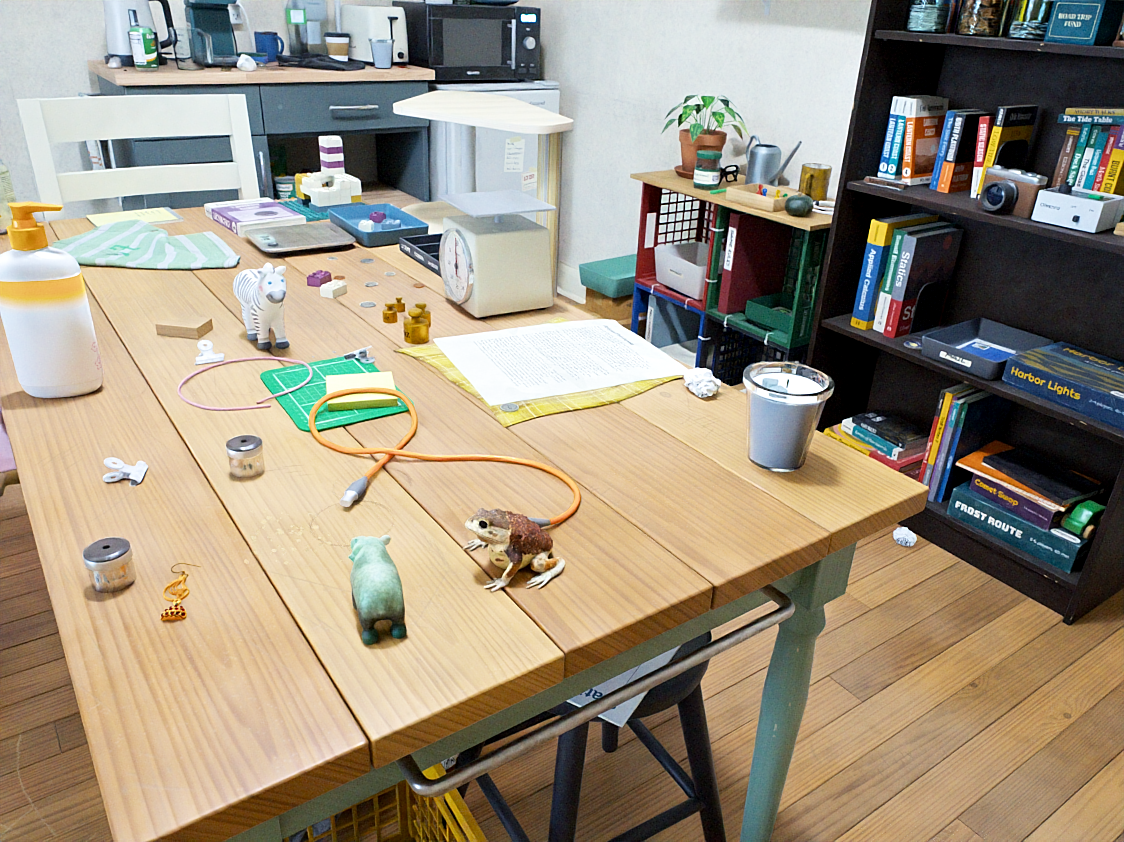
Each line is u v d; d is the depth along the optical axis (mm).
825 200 2362
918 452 2234
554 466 870
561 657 625
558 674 631
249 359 1074
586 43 3233
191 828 490
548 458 886
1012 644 1779
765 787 1064
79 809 1338
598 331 1215
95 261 1379
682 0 2789
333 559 715
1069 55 1853
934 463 2081
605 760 1466
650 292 2741
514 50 3152
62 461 838
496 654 622
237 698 573
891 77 1997
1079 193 1710
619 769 1451
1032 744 1539
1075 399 1758
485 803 1379
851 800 1414
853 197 2090
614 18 3075
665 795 1407
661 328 2823
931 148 2036
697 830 1351
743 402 1027
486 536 684
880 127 2045
